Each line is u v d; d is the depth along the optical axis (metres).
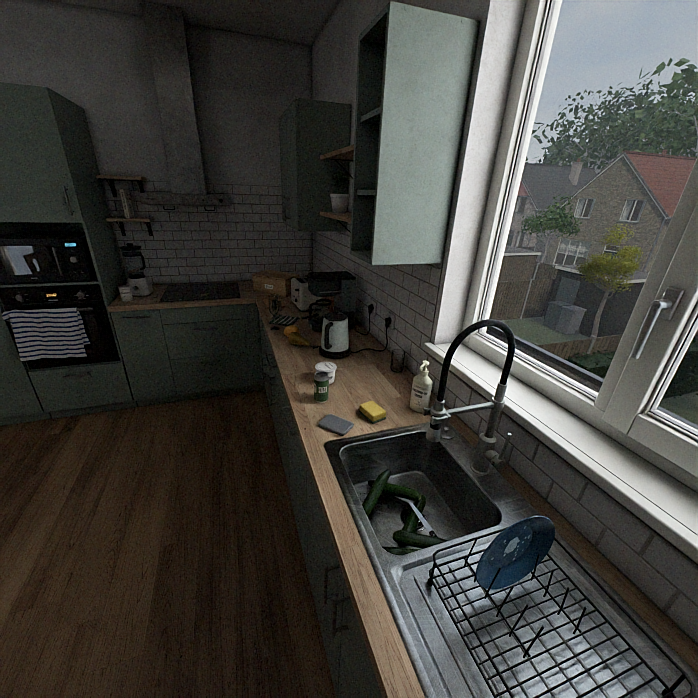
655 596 0.721
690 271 0.694
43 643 1.363
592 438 0.898
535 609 0.714
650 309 0.723
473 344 1.386
